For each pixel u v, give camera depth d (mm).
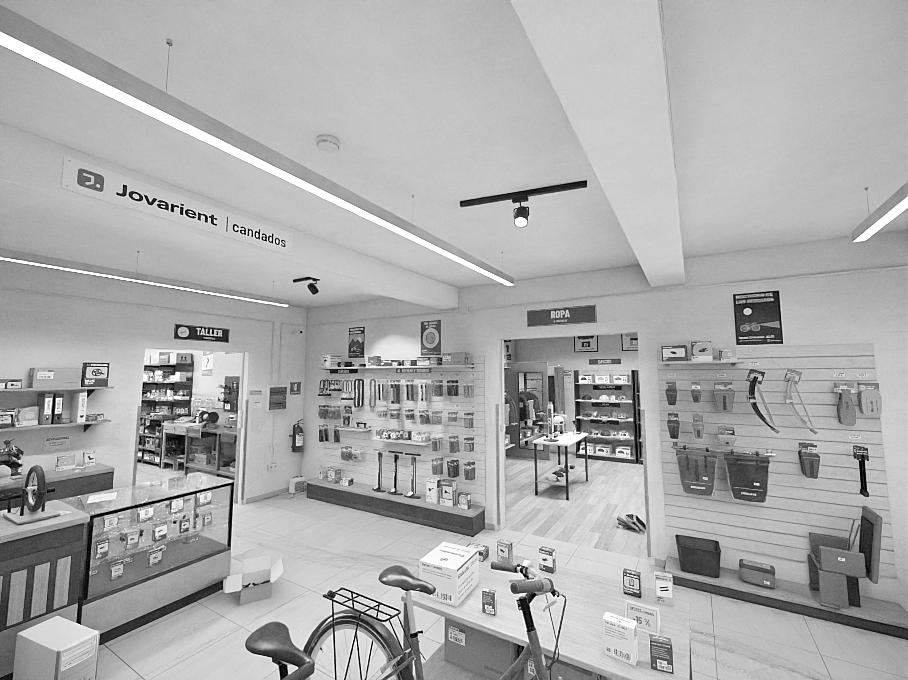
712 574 3381
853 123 1808
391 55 1415
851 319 3264
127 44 1364
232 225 2666
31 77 1514
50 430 4038
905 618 2811
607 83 1199
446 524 4718
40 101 1646
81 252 3668
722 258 3759
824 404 3302
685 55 1419
